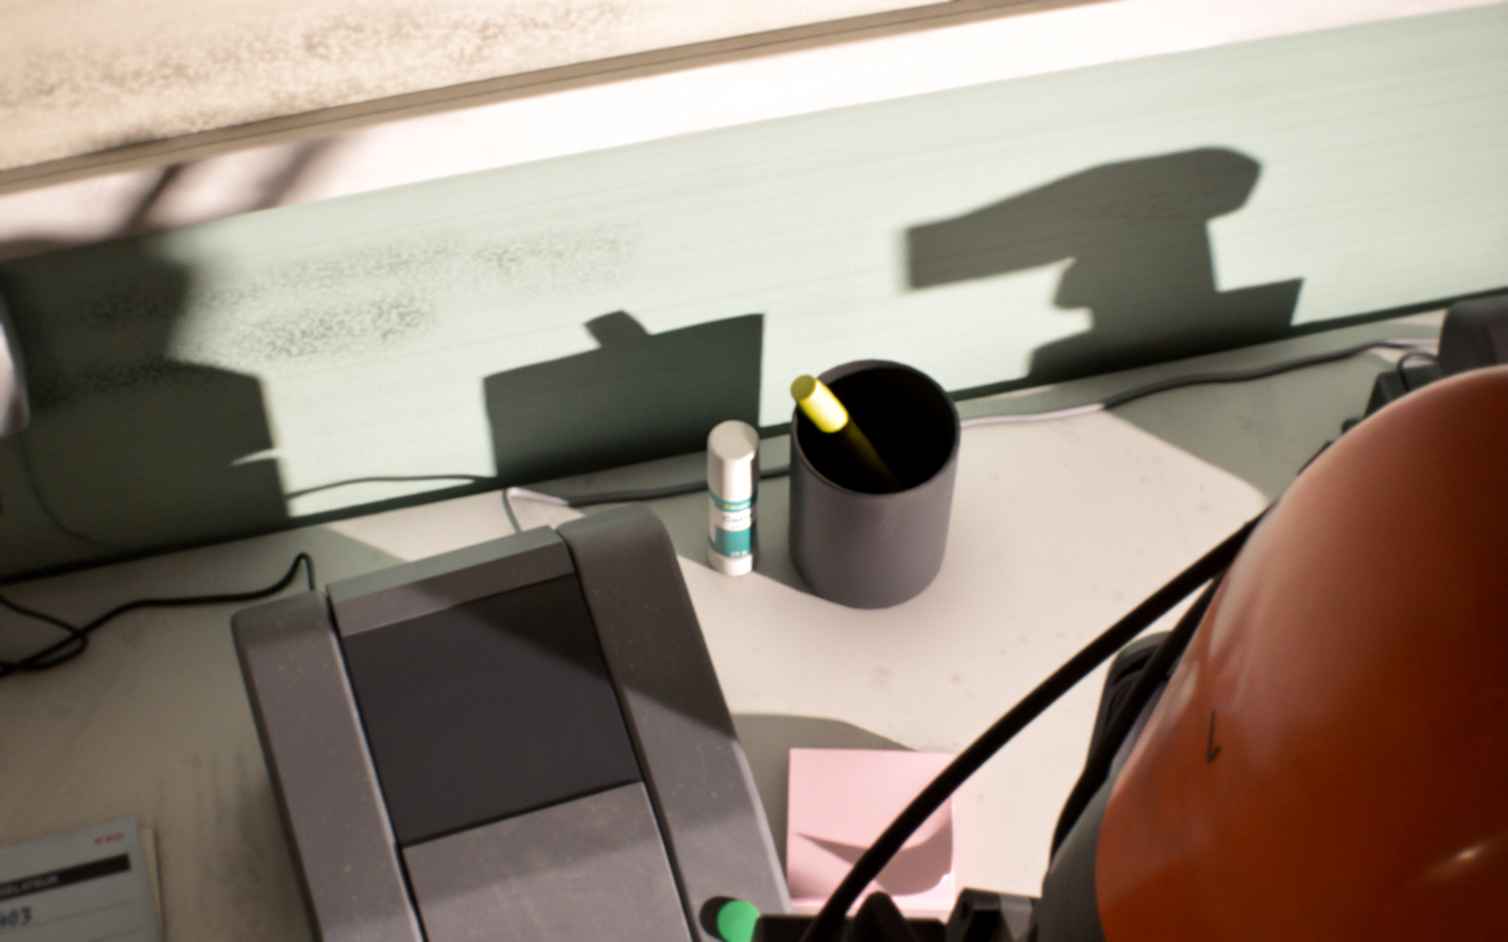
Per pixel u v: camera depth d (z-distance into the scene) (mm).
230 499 1311
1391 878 416
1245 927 456
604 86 1114
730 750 1091
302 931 1204
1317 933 435
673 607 1117
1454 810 406
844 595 1293
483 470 1342
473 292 1227
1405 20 1222
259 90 1089
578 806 1077
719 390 1334
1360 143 1291
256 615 1121
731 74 1126
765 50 1125
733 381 1331
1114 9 1148
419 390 1277
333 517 1345
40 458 1249
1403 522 427
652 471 1349
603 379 1304
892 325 1324
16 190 1081
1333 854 428
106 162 1091
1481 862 405
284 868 1222
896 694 1277
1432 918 415
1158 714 503
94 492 1280
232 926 1205
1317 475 456
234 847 1227
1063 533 1329
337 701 1091
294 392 1255
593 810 1076
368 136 1104
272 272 1182
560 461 1352
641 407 1331
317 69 1087
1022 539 1327
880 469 1290
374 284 1205
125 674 1280
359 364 1250
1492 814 402
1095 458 1355
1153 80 1216
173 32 1050
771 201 1224
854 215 1247
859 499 1221
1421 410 440
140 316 1184
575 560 1127
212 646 1289
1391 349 1396
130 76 1064
